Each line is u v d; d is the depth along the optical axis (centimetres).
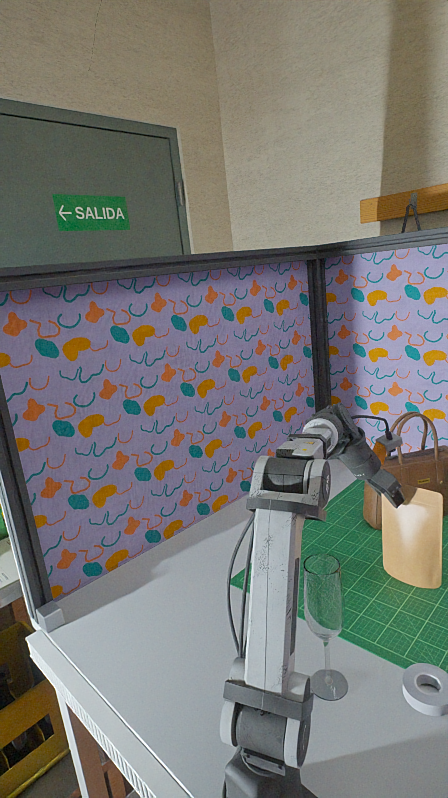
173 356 114.3
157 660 81.9
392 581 94.7
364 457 86.0
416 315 129.0
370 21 156.0
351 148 171.2
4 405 84.5
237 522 124.0
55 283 88.3
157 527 117.1
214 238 212.5
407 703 69.1
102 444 103.7
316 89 174.4
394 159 162.0
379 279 133.9
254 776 52.9
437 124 150.4
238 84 196.7
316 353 151.9
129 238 184.1
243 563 106.4
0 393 83.8
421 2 144.8
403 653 77.4
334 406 83.7
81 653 85.4
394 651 78.0
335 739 65.0
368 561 101.8
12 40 144.2
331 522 118.5
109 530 107.5
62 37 154.8
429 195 155.7
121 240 181.6
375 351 140.6
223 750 65.2
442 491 111.6
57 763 131.6
